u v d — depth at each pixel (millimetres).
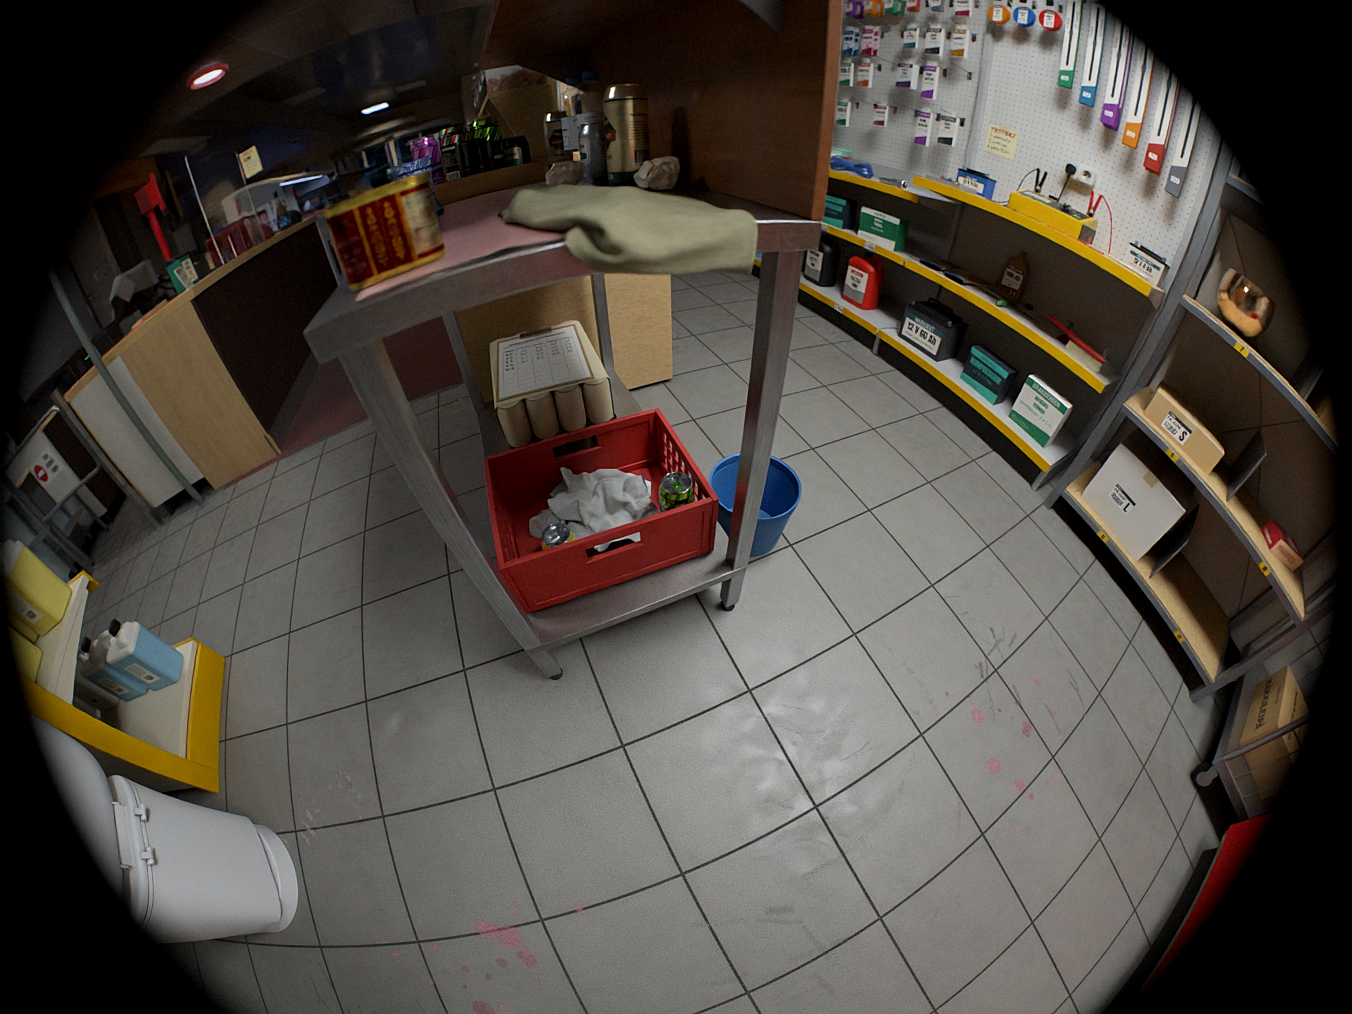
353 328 264
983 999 350
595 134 529
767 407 559
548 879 628
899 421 1496
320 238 2105
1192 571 833
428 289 274
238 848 426
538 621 798
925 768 739
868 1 878
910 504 1226
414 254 286
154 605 947
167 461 1078
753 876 633
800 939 536
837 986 455
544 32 406
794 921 563
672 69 404
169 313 795
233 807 585
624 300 1308
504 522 864
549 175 537
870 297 1806
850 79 1296
